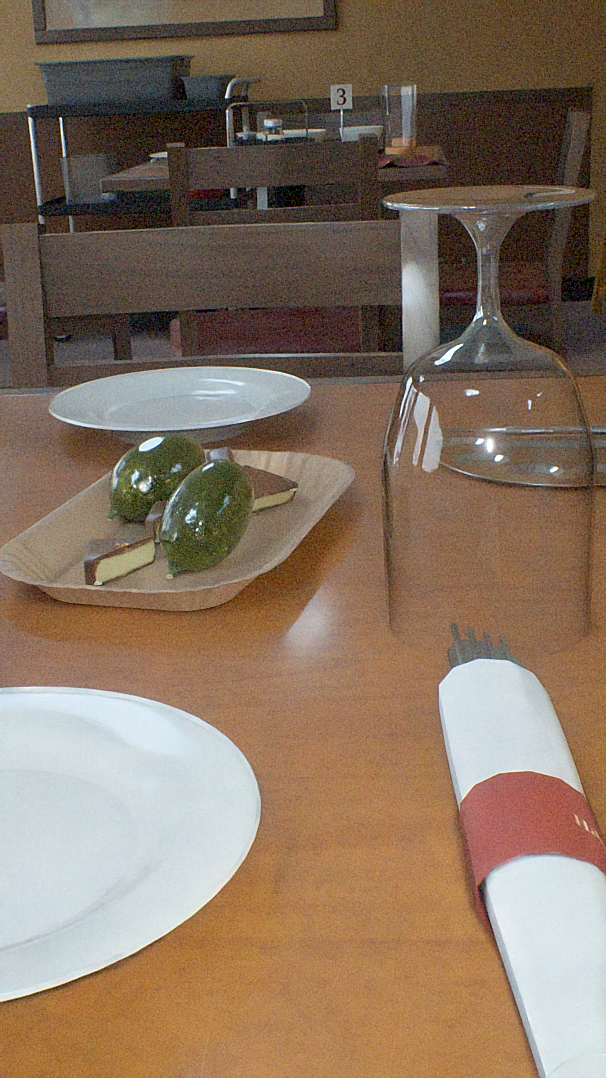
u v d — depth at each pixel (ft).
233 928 1.144
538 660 1.626
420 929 1.131
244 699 1.560
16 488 2.407
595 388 2.937
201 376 2.959
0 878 1.177
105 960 1.002
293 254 3.888
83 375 3.956
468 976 1.070
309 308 9.638
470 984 1.061
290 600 1.844
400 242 3.833
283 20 17.176
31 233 3.863
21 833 1.246
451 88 17.392
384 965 1.088
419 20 17.142
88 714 1.410
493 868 1.096
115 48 17.484
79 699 1.438
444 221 17.949
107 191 9.649
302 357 3.928
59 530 2.042
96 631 1.771
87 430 2.780
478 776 1.206
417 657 1.650
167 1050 1.004
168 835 1.197
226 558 2.005
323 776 1.383
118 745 1.354
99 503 2.169
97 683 1.619
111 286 3.931
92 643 1.734
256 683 1.600
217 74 17.514
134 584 1.919
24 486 2.417
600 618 1.739
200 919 1.158
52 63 15.805
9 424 2.858
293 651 1.683
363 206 8.161
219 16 17.245
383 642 1.697
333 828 1.288
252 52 17.397
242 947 1.118
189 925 1.151
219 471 1.943
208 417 2.716
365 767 1.397
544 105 17.381
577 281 18.094
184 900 1.081
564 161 10.863
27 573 1.888
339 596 1.850
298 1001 1.050
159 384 2.930
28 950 1.035
